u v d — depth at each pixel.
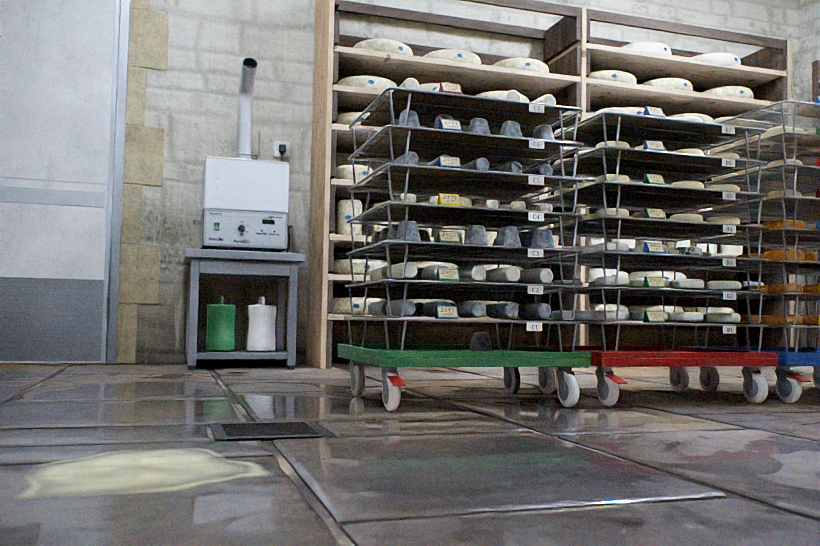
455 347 2.717
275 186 3.740
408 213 2.174
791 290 2.625
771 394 2.853
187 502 1.061
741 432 1.843
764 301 4.852
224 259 3.626
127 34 3.980
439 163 2.207
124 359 3.909
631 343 4.837
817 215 3.014
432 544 0.885
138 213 3.963
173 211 4.029
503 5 4.194
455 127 2.214
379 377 3.318
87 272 3.799
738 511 1.066
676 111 4.892
